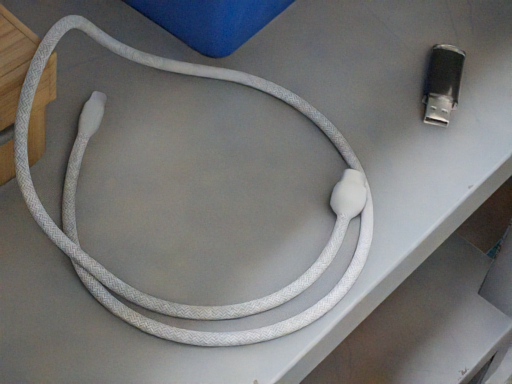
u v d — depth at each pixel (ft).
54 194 1.954
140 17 2.199
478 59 2.232
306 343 1.847
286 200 1.998
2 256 1.876
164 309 1.834
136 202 1.962
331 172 2.042
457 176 2.067
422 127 2.122
